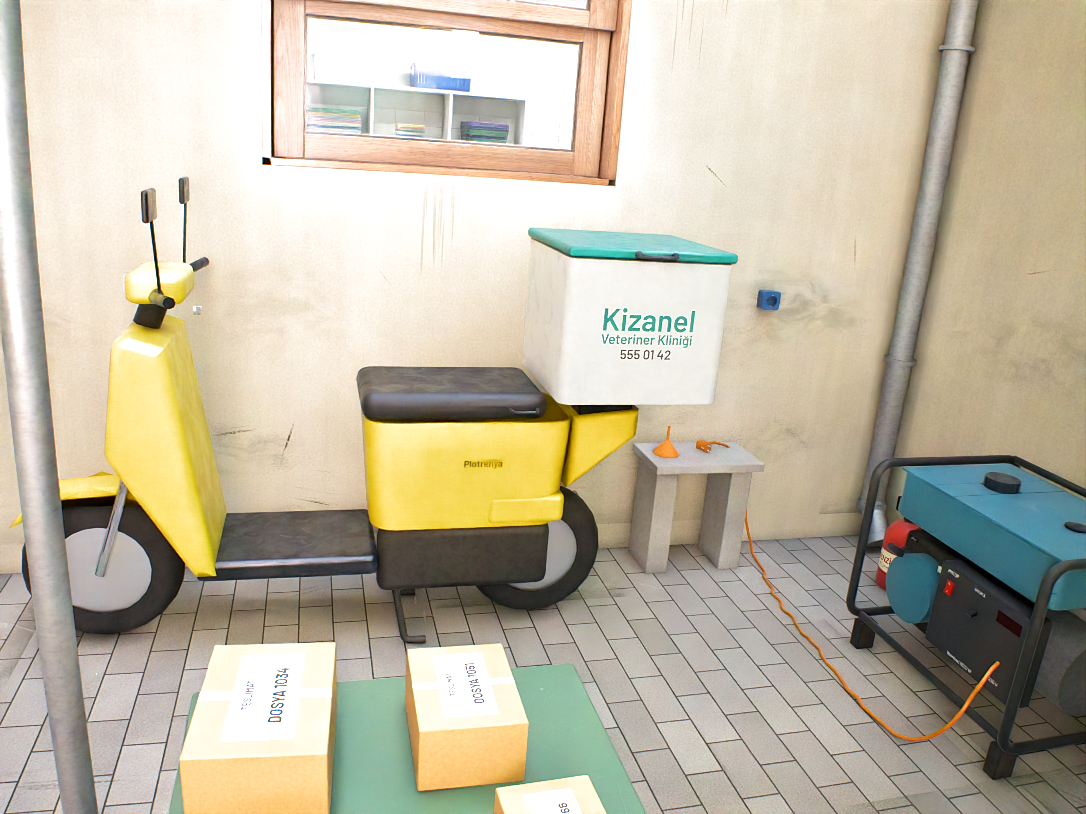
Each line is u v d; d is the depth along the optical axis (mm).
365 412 2230
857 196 3008
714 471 2904
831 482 3351
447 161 2725
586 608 2750
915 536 2510
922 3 2852
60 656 824
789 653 2575
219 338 2613
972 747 2189
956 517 2257
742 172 2874
